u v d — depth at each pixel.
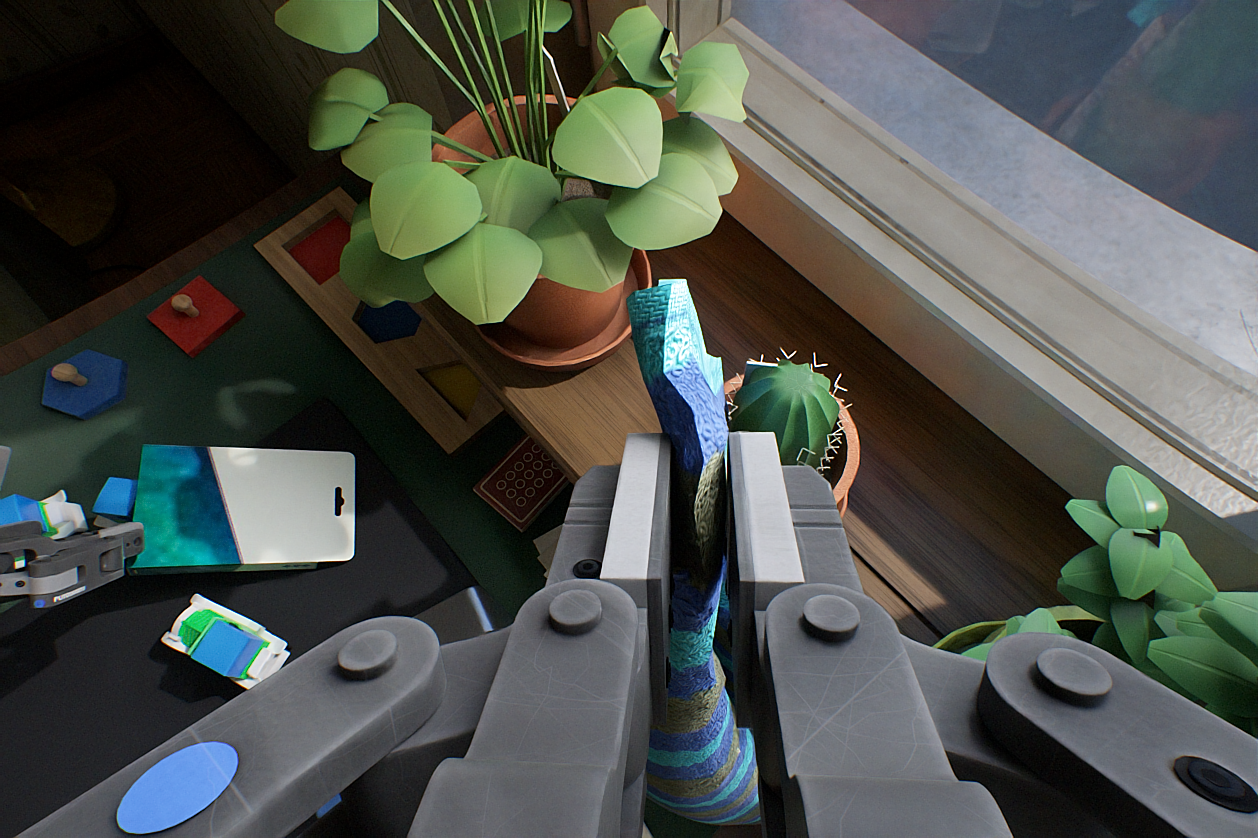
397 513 0.612
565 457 0.485
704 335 0.514
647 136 0.329
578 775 0.051
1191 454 0.369
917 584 0.443
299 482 0.598
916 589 0.442
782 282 0.526
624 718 0.061
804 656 0.066
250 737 0.061
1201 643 0.234
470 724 0.067
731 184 0.365
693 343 0.124
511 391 0.505
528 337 0.499
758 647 0.074
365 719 0.062
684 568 0.110
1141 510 0.274
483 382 0.522
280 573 0.598
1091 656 0.065
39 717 0.569
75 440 0.656
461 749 0.067
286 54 0.824
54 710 0.570
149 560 0.535
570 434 0.491
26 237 1.307
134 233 1.645
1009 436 0.426
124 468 0.644
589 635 0.069
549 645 0.068
